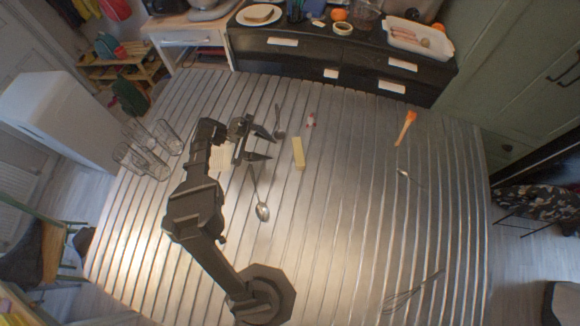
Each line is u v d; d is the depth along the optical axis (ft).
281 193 2.337
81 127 3.384
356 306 1.852
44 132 2.587
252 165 2.470
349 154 2.530
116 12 3.778
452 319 1.705
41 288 2.720
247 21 2.605
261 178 2.406
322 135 2.619
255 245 2.154
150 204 2.303
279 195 2.328
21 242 2.237
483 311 1.694
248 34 2.673
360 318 1.799
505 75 2.100
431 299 1.854
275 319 1.791
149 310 1.786
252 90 2.924
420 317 1.754
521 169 3.464
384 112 2.766
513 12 1.406
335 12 2.511
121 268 1.952
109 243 2.062
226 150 2.548
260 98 2.864
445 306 1.774
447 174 2.398
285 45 2.797
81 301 3.538
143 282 1.909
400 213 2.224
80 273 3.823
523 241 4.026
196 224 1.000
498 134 3.109
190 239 0.944
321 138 2.602
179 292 1.894
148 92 6.127
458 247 2.050
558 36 1.362
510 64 1.935
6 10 2.741
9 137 3.507
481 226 2.107
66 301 3.485
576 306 2.479
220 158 2.507
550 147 2.745
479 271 1.891
